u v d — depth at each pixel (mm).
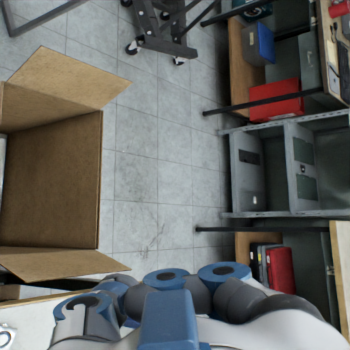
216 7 2902
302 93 2165
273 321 130
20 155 1350
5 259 837
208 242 2371
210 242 2387
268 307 144
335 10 2238
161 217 2080
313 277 2515
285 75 2884
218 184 2558
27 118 1231
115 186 1863
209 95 2643
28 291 1457
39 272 807
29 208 1262
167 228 2103
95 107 1125
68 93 1035
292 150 2336
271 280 2137
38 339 609
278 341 123
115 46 2015
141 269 1910
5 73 1522
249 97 2621
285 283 2200
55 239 1159
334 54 2227
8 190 1355
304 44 2212
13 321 584
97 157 1116
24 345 591
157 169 2116
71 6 1348
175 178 2223
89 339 140
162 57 2306
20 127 1338
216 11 2893
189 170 2337
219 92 2751
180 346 101
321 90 2105
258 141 2822
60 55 908
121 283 213
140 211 1966
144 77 2152
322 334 127
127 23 2114
